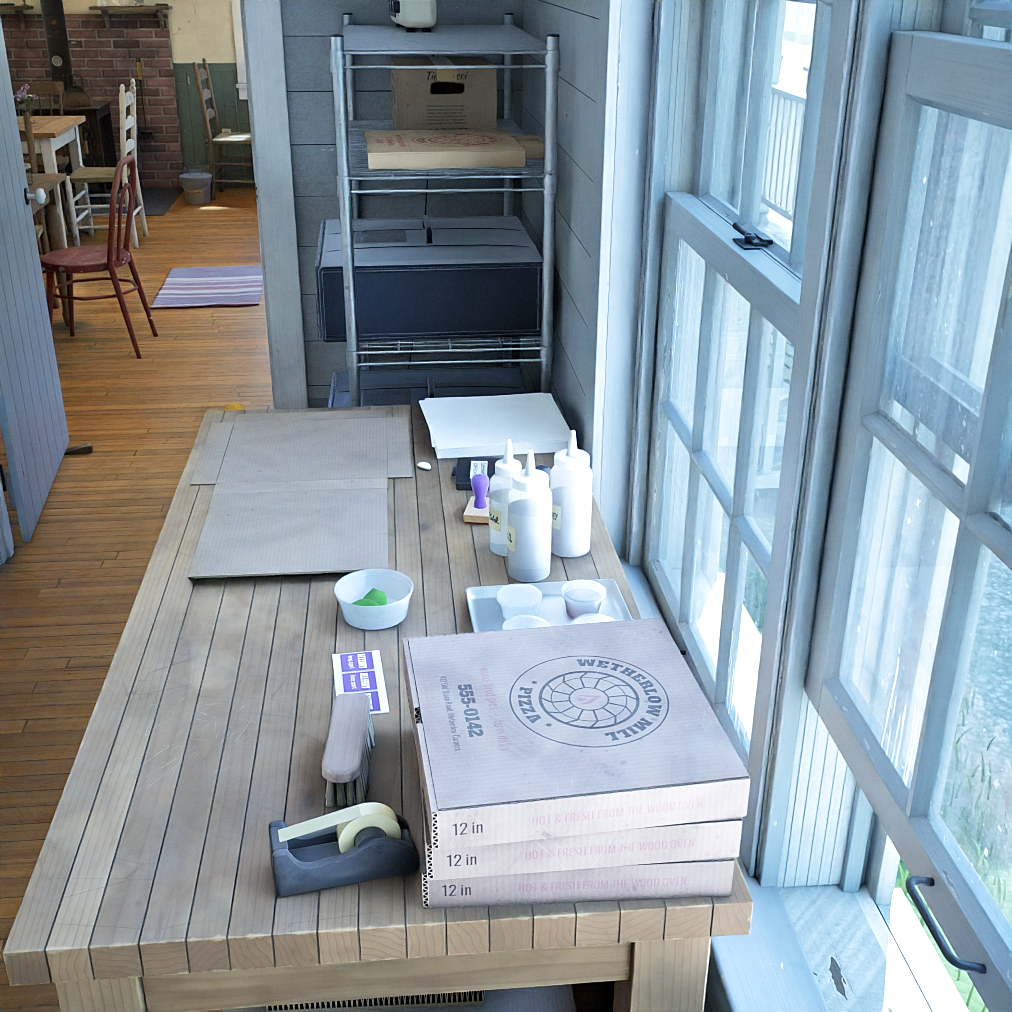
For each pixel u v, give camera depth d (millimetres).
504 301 2618
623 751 1210
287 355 3480
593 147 2169
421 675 1336
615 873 1202
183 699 1541
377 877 1242
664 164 1945
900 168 1078
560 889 1206
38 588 3557
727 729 1729
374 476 2189
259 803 1354
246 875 1249
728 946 1398
